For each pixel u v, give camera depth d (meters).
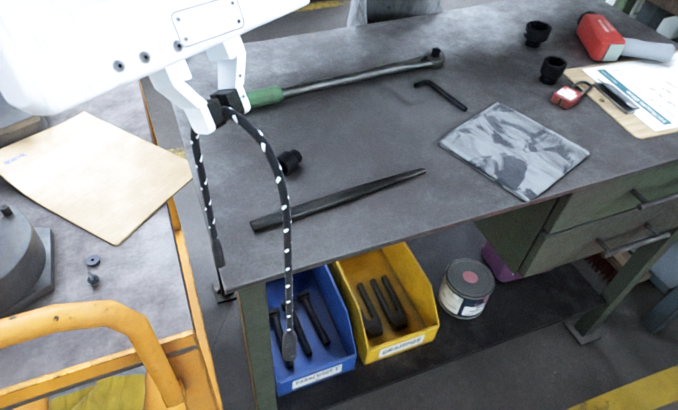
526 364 1.501
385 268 1.475
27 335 0.461
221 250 0.449
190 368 0.715
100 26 0.241
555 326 1.594
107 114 1.009
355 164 0.827
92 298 0.719
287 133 0.876
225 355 1.483
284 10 0.326
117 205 0.837
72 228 0.805
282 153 0.787
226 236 0.711
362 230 0.728
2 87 0.237
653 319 1.563
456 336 1.337
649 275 1.465
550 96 0.982
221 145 0.846
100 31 0.242
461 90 0.987
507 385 1.454
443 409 1.399
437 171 0.822
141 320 0.531
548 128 0.912
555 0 1.274
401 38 1.119
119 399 1.165
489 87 0.997
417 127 0.901
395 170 0.820
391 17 1.312
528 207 0.963
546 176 0.809
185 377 0.728
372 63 1.044
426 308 1.308
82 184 0.867
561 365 1.504
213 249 0.445
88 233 0.799
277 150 0.843
